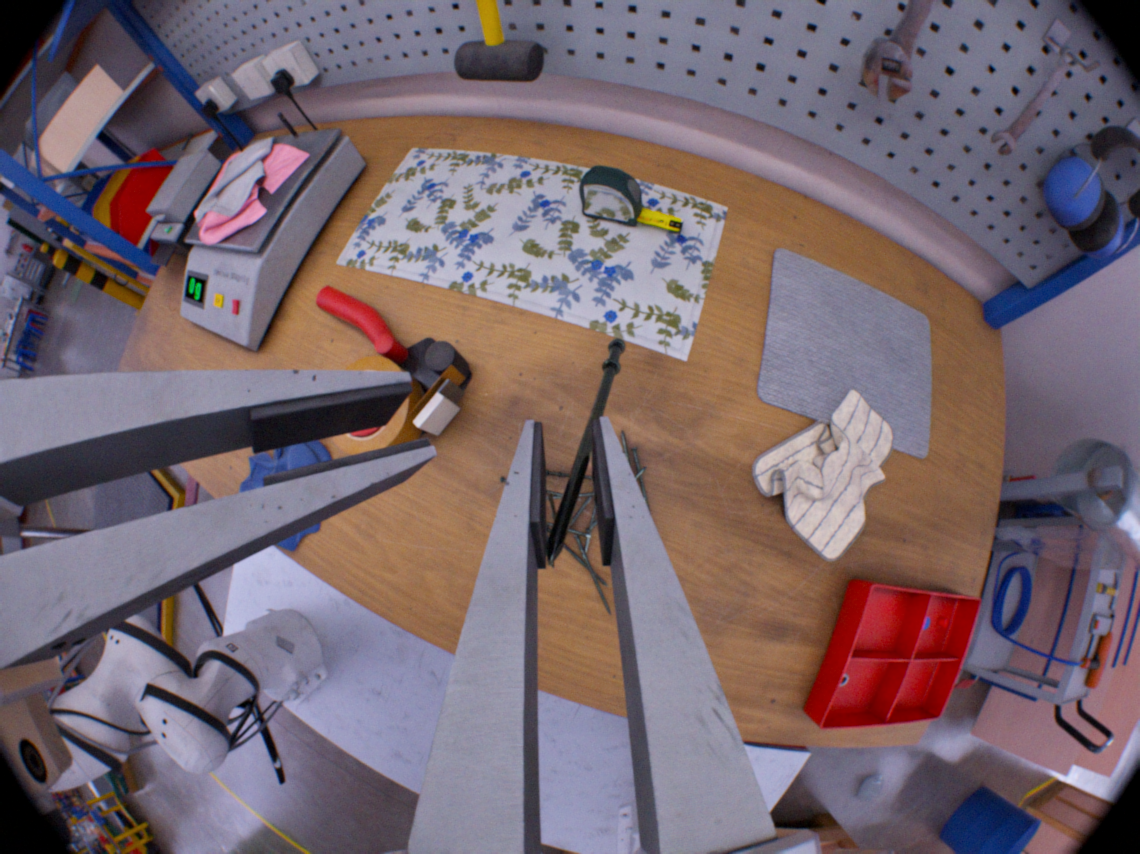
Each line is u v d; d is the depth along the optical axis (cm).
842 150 33.7
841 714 32.5
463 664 5.1
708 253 45.4
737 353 42.9
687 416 41.9
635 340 43.8
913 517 37.7
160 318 52.2
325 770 102.7
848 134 31.0
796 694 35.0
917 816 74.9
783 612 37.2
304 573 59.3
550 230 47.2
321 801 98.6
